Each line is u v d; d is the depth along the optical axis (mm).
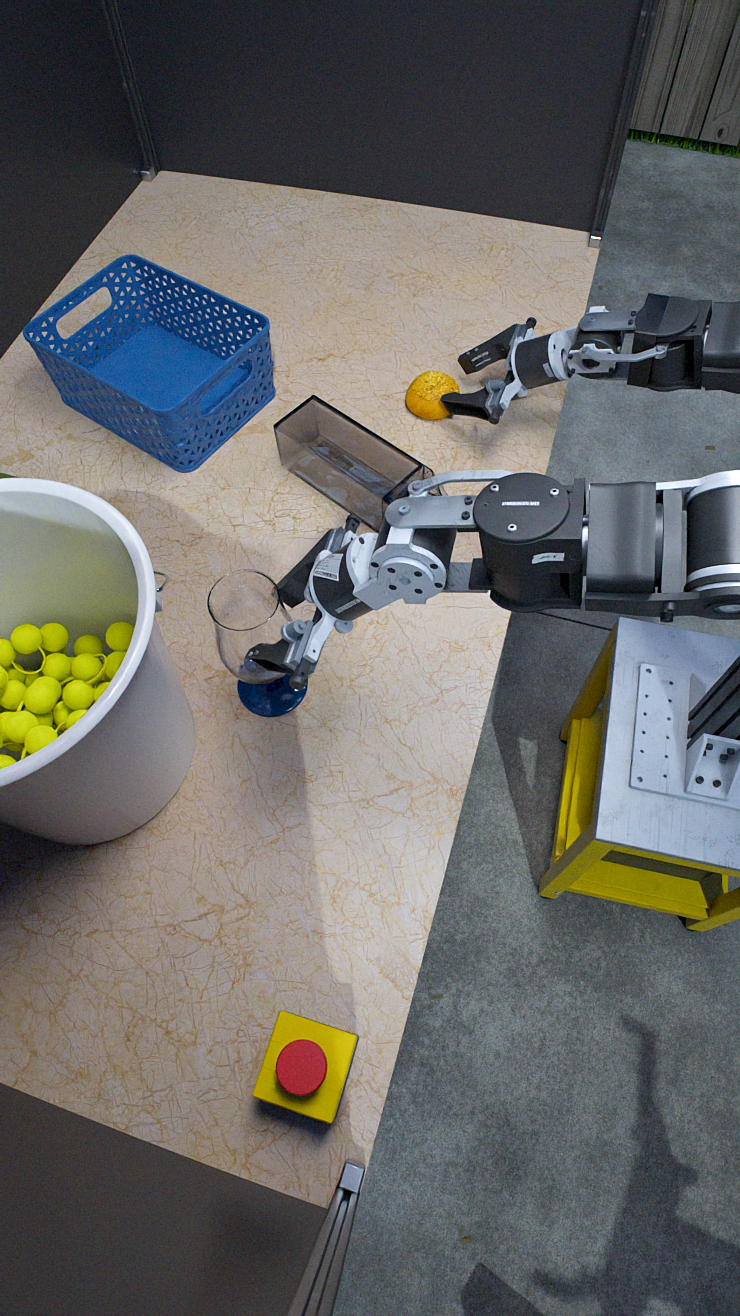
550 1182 1204
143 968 671
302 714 785
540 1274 1144
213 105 1155
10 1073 631
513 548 473
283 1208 542
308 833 726
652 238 2377
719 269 2298
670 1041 1299
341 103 1099
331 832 726
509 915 1410
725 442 1953
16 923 691
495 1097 1267
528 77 996
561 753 1559
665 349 752
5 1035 645
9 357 1060
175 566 878
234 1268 391
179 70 1119
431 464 942
